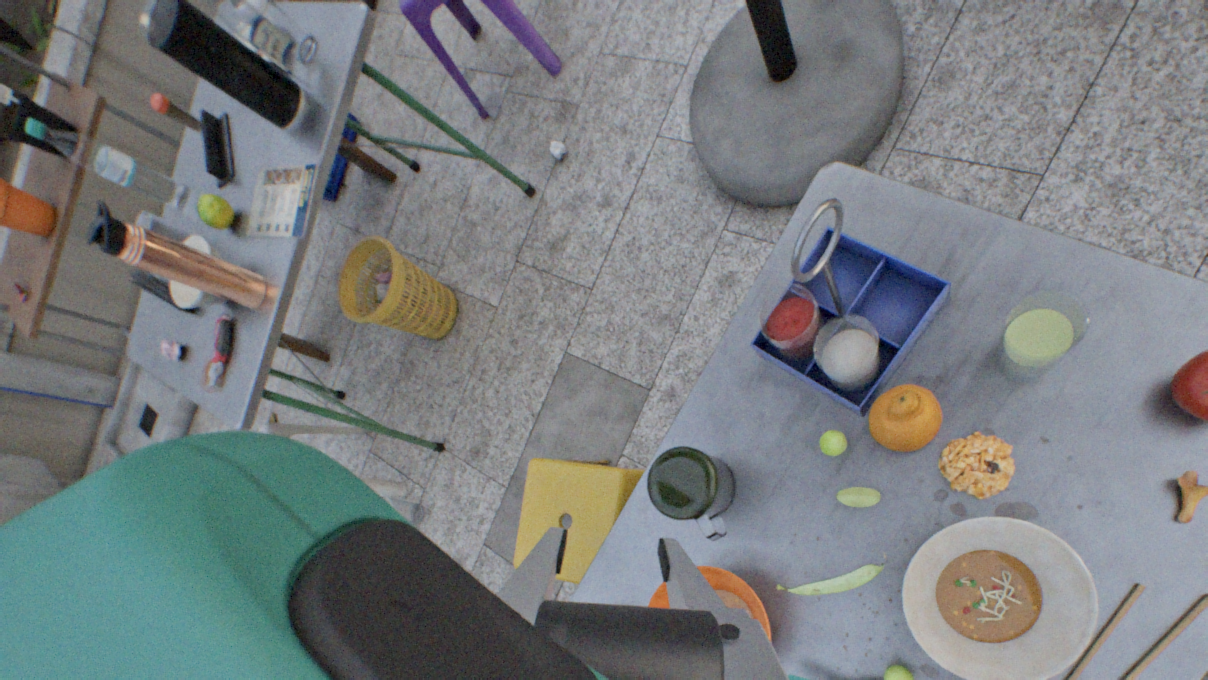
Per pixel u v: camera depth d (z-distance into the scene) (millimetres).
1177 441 475
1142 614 479
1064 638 462
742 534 639
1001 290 539
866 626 575
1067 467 508
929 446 559
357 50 1016
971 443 531
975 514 538
